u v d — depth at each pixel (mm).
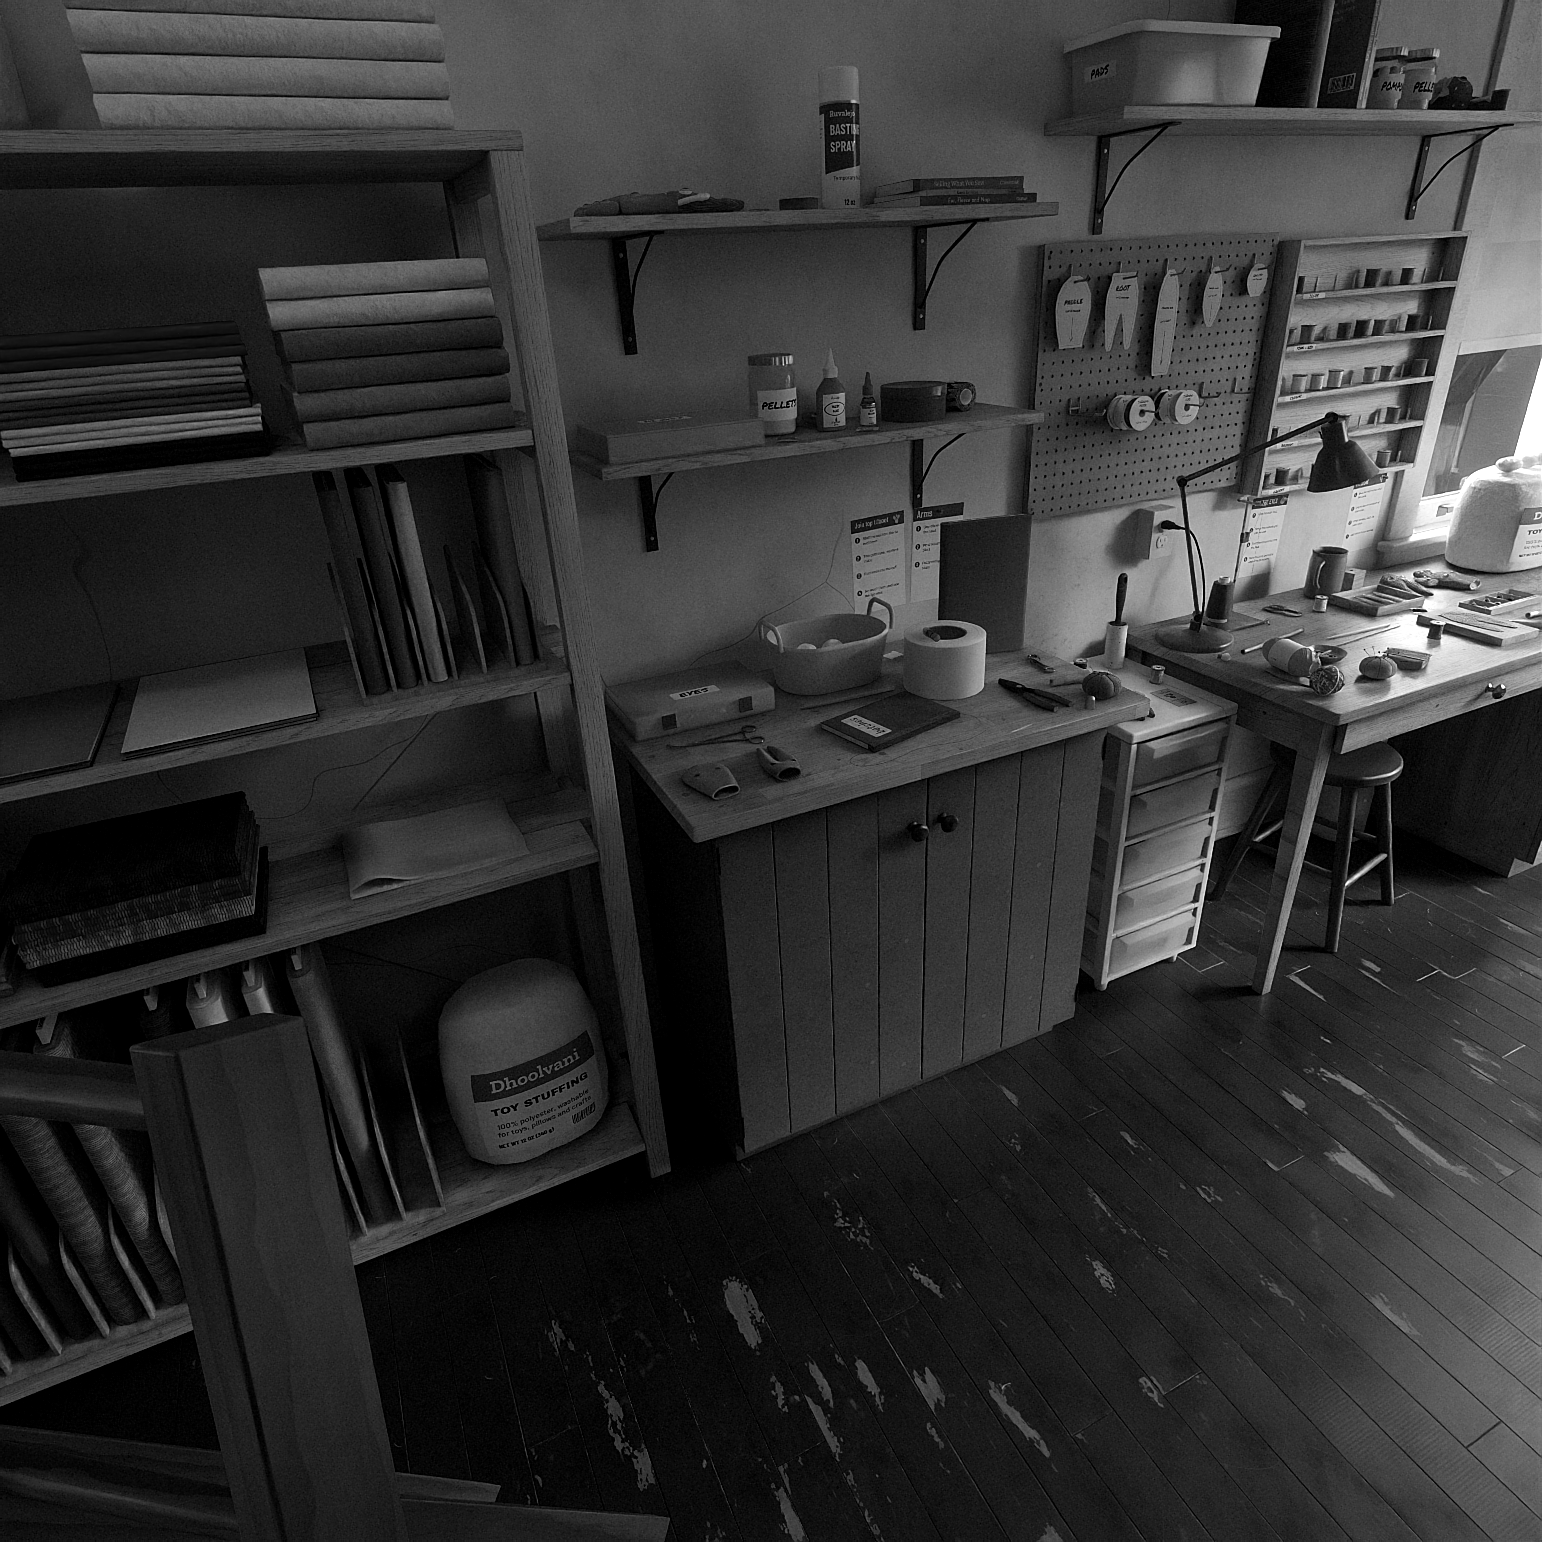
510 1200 1783
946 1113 2028
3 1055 562
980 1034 2026
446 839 1622
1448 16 2130
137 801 1614
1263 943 2252
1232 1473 1405
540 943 2062
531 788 1780
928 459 2005
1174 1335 1588
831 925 1719
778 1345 1608
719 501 1846
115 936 1333
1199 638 2258
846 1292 1684
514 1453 1479
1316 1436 1443
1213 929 2530
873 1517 1379
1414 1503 1360
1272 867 2768
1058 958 2038
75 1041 1430
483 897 1961
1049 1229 1773
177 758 1247
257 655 1570
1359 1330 1580
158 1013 1418
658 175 1581
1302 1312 1612
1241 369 2240
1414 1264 1677
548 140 1496
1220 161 2025
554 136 1497
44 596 1448
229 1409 517
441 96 1117
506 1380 1579
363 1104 1713
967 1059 2040
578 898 1983
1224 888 2621
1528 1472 1387
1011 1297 1661
